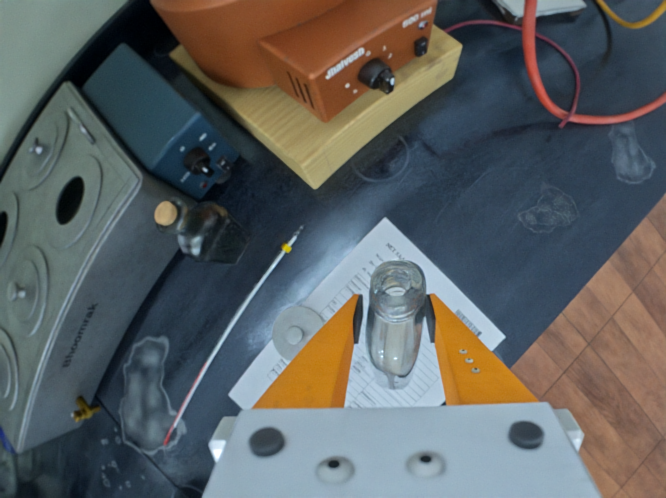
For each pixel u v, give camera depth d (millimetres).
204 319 340
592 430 1450
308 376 106
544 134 371
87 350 252
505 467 56
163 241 273
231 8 130
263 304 350
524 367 1359
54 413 235
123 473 340
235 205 327
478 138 361
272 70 214
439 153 357
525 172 375
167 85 190
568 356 1383
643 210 406
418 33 225
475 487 52
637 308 1408
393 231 362
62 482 317
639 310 1411
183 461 355
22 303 168
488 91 352
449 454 57
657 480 1562
